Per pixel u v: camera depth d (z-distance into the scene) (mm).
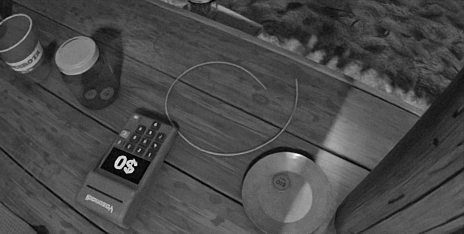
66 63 467
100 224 463
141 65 609
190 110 560
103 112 559
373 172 349
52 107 565
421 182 244
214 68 604
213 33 647
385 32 1870
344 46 1804
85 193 436
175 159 516
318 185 485
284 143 529
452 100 205
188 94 576
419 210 261
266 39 1829
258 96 574
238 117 553
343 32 1861
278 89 581
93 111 560
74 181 496
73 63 467
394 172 285
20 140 532
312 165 495
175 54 622
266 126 545
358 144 527
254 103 567
